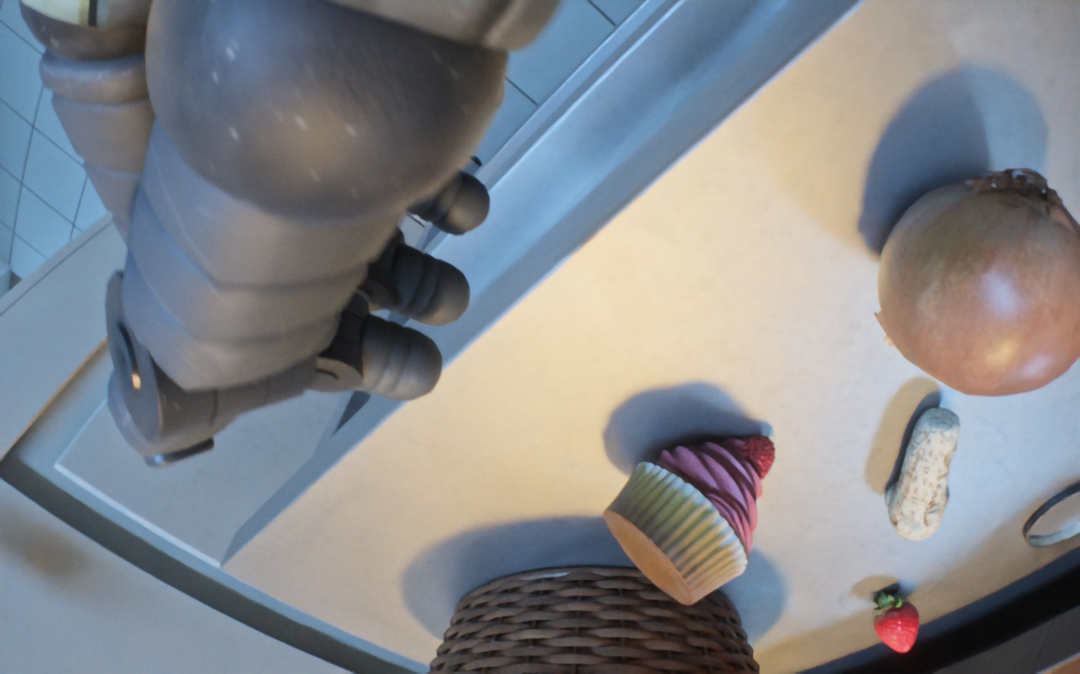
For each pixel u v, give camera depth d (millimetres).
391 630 432
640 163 202
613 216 195
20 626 353
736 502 218
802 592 340
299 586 402
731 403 241
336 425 511
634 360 232
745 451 240
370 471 295
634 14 699
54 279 560
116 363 51
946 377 145
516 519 308
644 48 238
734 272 202
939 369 145
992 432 239
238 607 522
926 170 169
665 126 205
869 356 219
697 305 213
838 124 165
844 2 147
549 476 282
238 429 644
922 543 300
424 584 370
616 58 244
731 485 219
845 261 194
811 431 247
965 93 151
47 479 454
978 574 324
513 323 226
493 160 848
